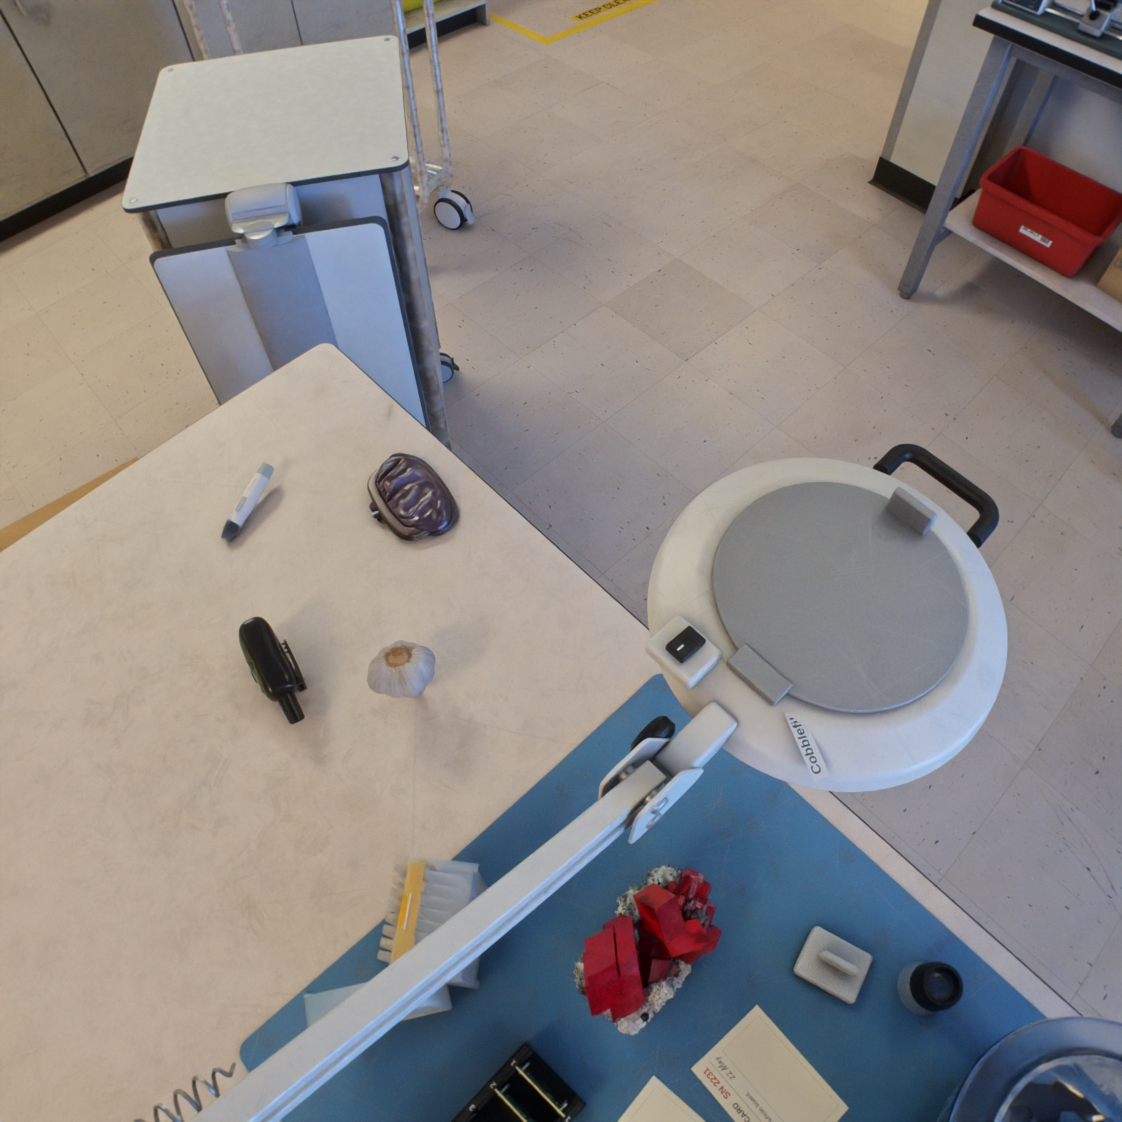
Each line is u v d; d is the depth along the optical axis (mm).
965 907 1400
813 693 396
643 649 799
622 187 2556
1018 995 621
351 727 754
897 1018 615
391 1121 575
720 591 426
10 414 2043
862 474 479
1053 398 2082
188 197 1109
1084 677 1646
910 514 442
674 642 403
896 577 431
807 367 2124
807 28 3238
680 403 2051
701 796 719
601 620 816
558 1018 619
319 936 652
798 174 2616
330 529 873
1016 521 1864
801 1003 623
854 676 400
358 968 637
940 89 2226
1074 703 1614
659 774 356
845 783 390
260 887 672
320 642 801
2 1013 609
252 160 1157
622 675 785
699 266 2341
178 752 736
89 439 1992
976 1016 614
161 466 920
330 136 1188
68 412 2044
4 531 1243
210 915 658
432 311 1921
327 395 978
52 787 714
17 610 815
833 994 620
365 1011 251
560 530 1845
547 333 2184
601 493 1900
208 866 680
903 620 417
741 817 708
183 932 649
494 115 2804
